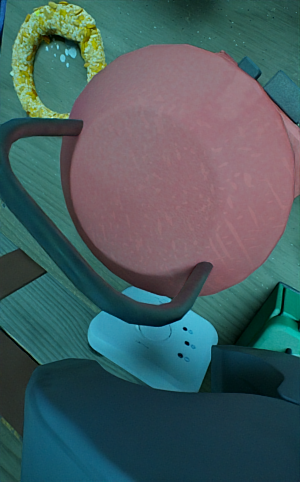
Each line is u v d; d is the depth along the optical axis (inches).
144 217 3.92
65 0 10.68
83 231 4.64
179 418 2.53
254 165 3.41
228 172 3.36
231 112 3.35
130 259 4.33
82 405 2.74
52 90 12.24
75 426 2.41
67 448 2.32
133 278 4.78
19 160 14.49
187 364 10.23
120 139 3.72
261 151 3.41
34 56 12.05
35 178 14.41
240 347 5.40
